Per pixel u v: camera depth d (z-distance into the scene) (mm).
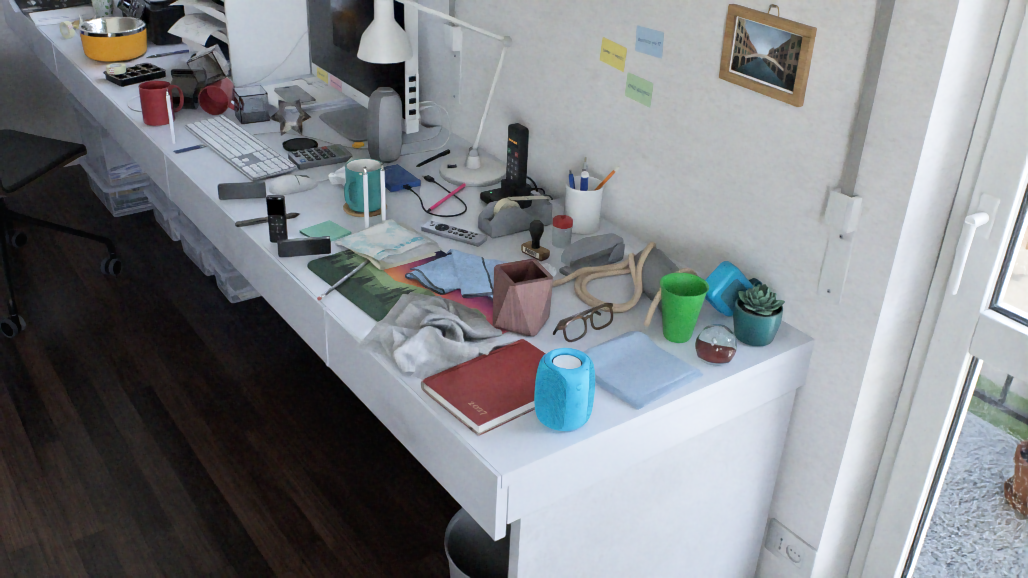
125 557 2237
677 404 1568
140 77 2841
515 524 1471
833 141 1597
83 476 2473
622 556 1667
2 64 3890
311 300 1807
